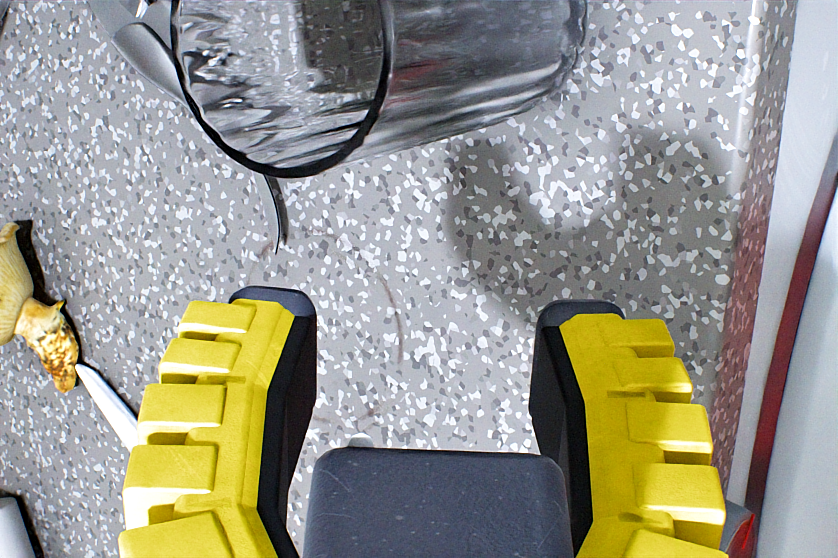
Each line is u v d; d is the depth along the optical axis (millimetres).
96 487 539
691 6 355
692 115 362
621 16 367
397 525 114
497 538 113
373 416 448
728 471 408
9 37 510
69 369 519
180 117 467
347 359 449
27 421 555
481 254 410
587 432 187
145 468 172
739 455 591
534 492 118
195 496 169
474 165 404
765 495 617
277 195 450
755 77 352
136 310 501
